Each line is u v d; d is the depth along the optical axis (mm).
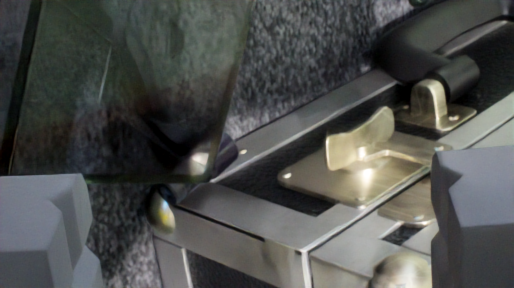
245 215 405
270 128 478
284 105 493
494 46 538
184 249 434
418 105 468
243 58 469
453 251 85
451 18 520
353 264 361
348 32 515
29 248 82
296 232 387
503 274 82
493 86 490
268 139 467
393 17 537
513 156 90
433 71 468
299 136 469
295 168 433
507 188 85
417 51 484
